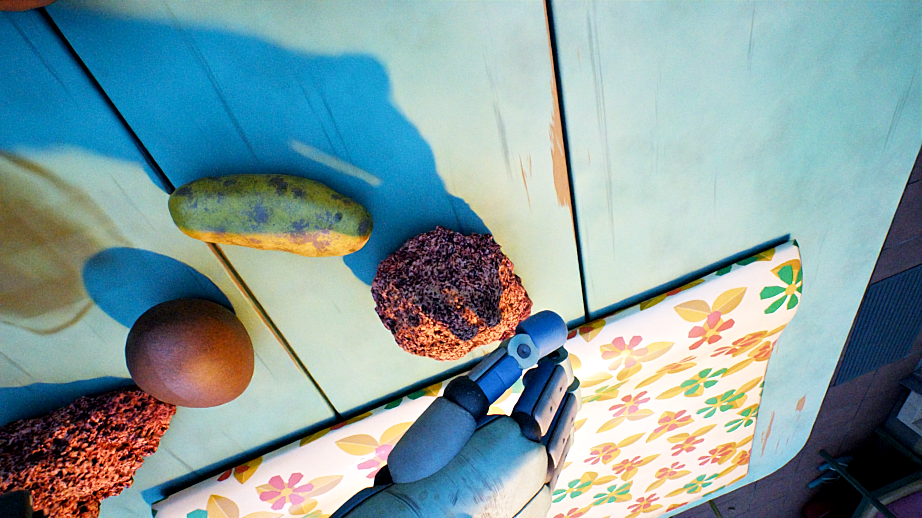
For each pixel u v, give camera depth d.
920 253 1.712
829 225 0.368
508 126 0.250
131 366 0.215
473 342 0.248
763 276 0.354
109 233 0.227
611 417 0.434
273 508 0.337
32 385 0.262
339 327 0.296
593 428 0.437
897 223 1.573
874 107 0.312
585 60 0.241
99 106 0.197
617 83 0.253
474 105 0.239
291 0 0.194
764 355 0.443
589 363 0.346
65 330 0.249
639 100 0.262
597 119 0.262
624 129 0.270
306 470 0.335
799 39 0.268
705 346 0.374
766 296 0.360
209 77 0.201
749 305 0.359
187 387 0.220
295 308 0.279
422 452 0.136
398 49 0.215
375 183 0.248
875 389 2.275
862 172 0.344
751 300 0.358
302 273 0.267
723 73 0.267
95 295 0.242
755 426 0.528
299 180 0.217
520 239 0.295
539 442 0.149
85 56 0.186
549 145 0.263
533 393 0.159
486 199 0.272
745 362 0.439
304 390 0.318
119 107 0.199
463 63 0.226
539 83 0.241
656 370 0.386
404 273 0.235
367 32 0.208
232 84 0.205
